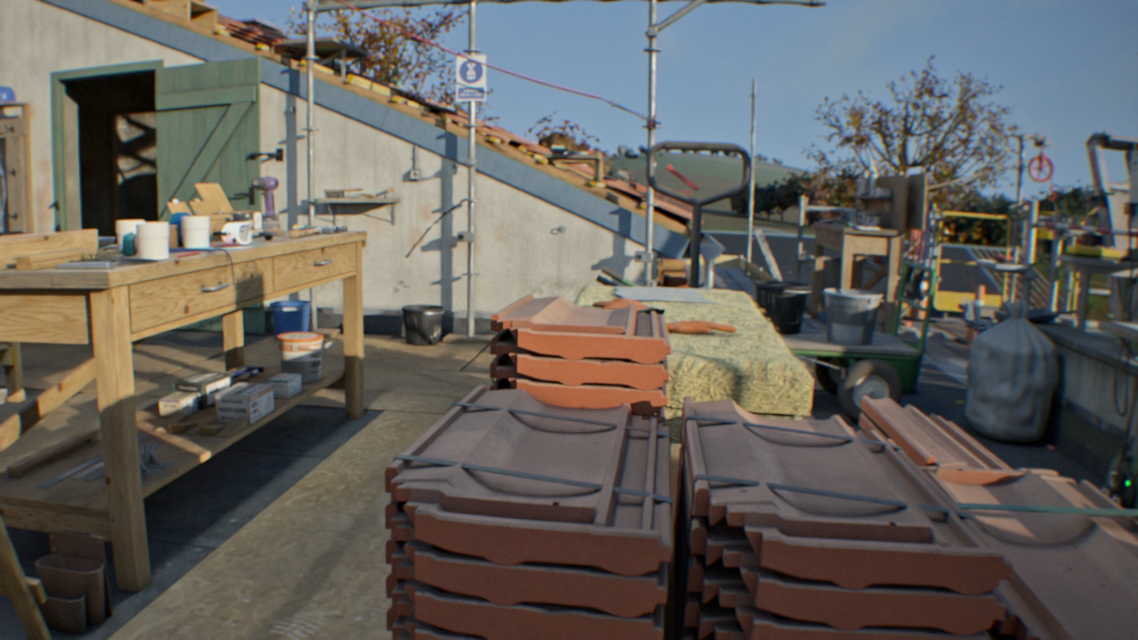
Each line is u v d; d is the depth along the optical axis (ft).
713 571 2.346
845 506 2.358
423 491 2.311
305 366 12.601
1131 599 2.125
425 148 20.076
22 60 21.866
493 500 2.272
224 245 9.489
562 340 3.677
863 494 2.445
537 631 2.207
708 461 2.635
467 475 2.505
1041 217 21.986
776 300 14.131
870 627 2.034
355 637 6.835
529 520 2.194
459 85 19.079
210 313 8.709
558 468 2.733
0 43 21.909
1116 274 8.755
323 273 11.720
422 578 2.253
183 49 20.740
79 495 7.861
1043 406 11.739
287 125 20.670
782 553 2.033
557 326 3.768
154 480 8.329
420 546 2.292
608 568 2.131
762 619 2.084
